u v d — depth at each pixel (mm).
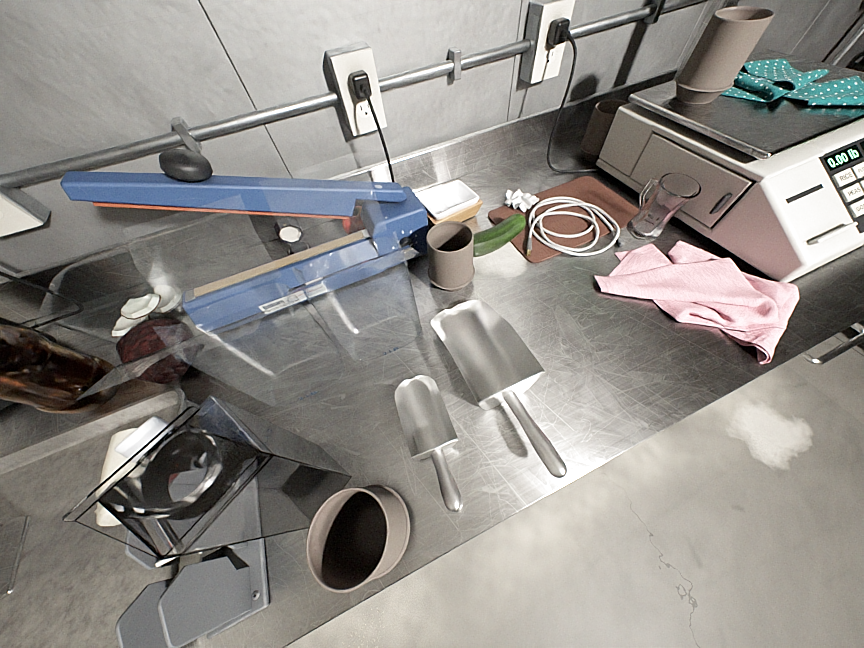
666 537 1016
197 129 480
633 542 1016
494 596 969
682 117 510
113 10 380
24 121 418
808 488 1061
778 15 816
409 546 339
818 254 440
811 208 448
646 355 442
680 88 525
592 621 921
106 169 488
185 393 470
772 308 430
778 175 448
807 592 921
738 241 501
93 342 543
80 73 406
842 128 463
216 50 439
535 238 592
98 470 411
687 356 436
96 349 533
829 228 448
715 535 1010
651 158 576
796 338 438
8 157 437
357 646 932
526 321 492
